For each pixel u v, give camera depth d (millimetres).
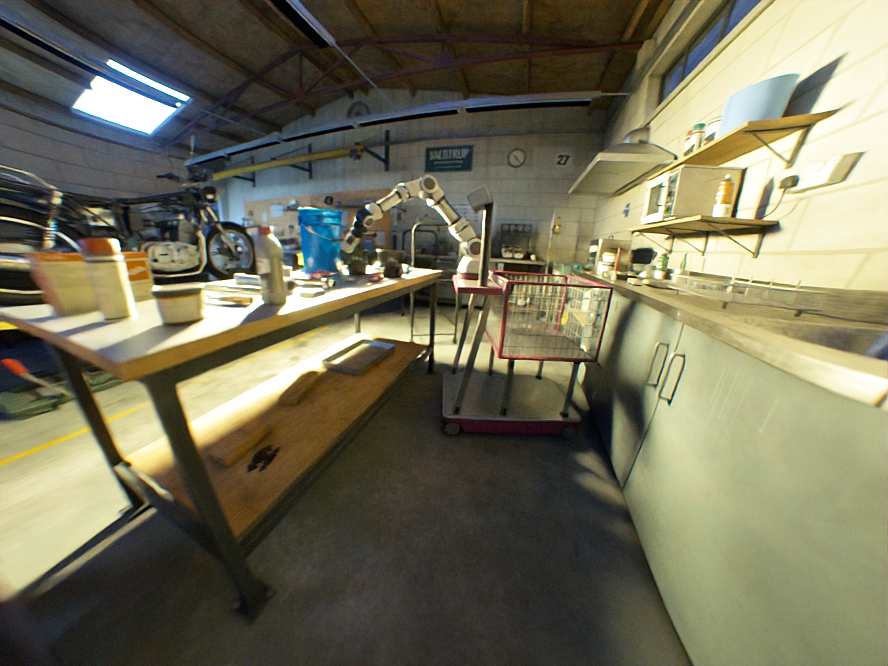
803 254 814
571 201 3948
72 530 758
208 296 749
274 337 655
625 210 2654
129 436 1184
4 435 1132
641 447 863
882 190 669
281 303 727
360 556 798
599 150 3626
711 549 481
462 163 4328
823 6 886
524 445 1361
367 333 3048
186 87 3468
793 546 357
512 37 2387
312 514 932
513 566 780
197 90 3620
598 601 665
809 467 349
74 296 551
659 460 740
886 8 759
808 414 359
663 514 659
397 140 4580
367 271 1650
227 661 525
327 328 3165
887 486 292
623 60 2437
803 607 346
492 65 3158
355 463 1203
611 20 2031
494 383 1722
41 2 2413
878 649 302
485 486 1105
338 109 4772
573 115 3608
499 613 649
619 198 2871
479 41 2523
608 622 615
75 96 3310
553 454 1294
